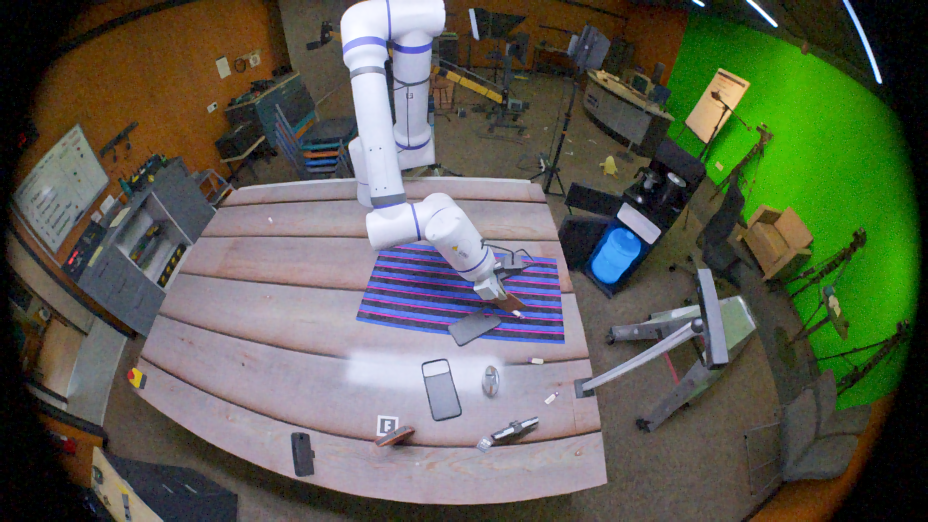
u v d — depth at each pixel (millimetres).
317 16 3271
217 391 560
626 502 838
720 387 1192
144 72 893
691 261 1980
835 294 923
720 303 982
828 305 752
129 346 1054
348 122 1827
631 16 4266
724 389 1175
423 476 511
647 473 930
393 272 917
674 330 985
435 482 502
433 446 567
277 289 843
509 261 633
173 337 635
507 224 1097
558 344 765
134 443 573
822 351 969
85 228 637
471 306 843
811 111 1010
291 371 659
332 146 1725
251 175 2671
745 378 1186
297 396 612
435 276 914
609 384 1328
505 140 3166
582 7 4490
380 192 591
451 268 938
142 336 1164
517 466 532
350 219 1090
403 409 628
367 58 492
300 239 1007
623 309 1668
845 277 794
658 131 2902
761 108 1843
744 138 2316
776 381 1079
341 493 893
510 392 670
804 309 1380
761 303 1628
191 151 1855
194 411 488
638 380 1326
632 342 1501
